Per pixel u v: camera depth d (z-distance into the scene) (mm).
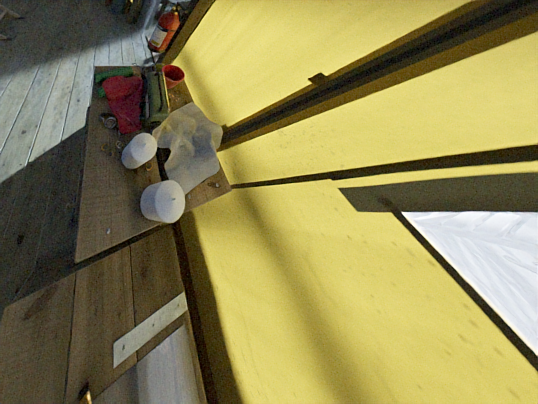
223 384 520
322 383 330
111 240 342
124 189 412
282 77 465
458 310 224
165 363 397
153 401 361
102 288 449
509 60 213
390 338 267
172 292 479
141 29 2352
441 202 237
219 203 617
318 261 354
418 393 242
